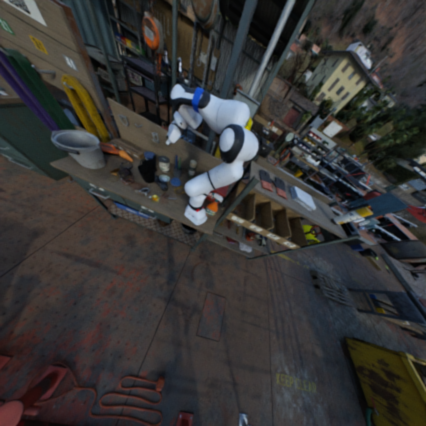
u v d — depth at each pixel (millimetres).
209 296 1360
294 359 1347
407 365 1141
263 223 1122
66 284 998
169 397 890
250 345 1260
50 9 552
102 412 763
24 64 723
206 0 571
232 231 1402
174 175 1062
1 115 912
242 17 602
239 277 1634
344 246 3394
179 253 1498
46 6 549
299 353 1401
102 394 795
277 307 1608
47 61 725
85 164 757
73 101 810
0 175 1228
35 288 925
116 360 889
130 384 857
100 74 2319
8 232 1032
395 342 2103
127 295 1104
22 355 763
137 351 950
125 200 860
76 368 810
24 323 827
